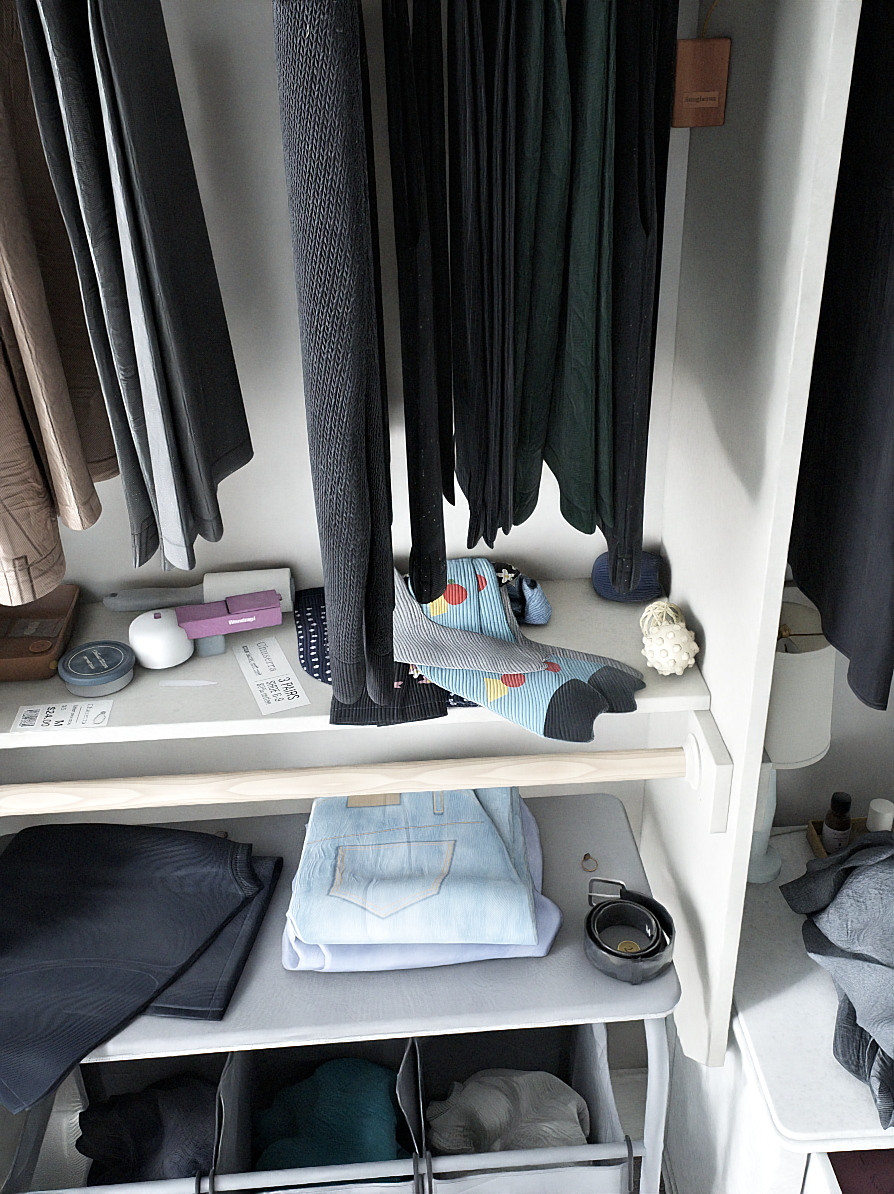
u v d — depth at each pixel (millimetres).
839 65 834
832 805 1499
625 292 878
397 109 820
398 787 1227
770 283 980
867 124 974
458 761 1236
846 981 1283
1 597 983
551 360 955
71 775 1579
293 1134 1724
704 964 1336
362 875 1343
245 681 1286
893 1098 1180
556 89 812
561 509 1002
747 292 1045
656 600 1414
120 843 1446
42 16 761
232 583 1383
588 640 1339
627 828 1506
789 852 1542
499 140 814
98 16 775
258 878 1416
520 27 843
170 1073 1805
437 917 1263
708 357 1185
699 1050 1385
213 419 1038
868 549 1028
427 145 868
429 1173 1326
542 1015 1258
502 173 850
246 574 1393
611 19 778
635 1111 1955
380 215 1243
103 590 1445
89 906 1387
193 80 1172
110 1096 1726
